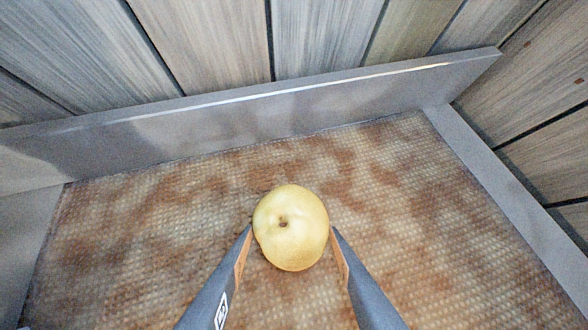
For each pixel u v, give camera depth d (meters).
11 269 0.216
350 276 0.127
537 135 0.270
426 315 0.198
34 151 0.203
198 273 0.215
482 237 0.236
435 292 0.208
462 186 0.269
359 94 0.261
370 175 0.276
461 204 0.256
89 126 0.195
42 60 0.161
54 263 0.218
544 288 0.210
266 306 0.201
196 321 0.093
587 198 0.248
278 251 0.164
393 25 0.217
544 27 0.242
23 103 0.187
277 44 0.203
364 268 0.129
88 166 0.248
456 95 0.331
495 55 0.262
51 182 0.257
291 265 0.168
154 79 0.201
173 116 0.211
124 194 0.259
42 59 0.160
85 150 0.222
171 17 0.159
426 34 0.240
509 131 0.300
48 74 0.171
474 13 0.229
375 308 0.099
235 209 0.251
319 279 0.213
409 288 0.210
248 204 0.254
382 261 0.222
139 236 0.234
